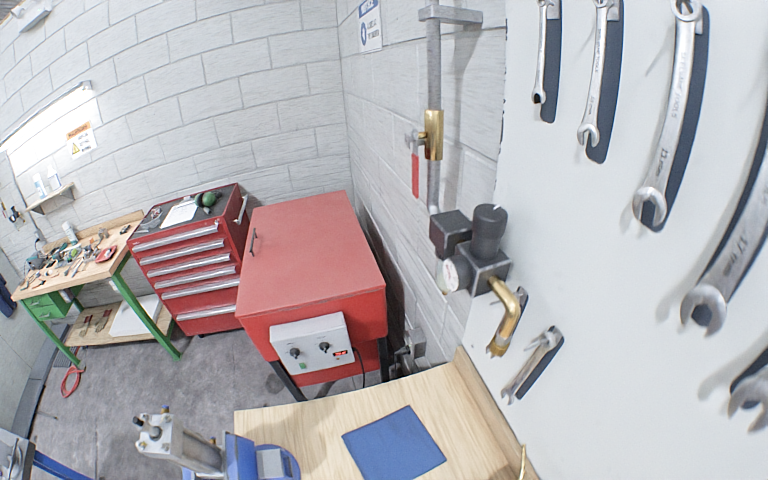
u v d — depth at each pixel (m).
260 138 1.559
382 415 0.570
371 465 0.462
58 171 1.059
